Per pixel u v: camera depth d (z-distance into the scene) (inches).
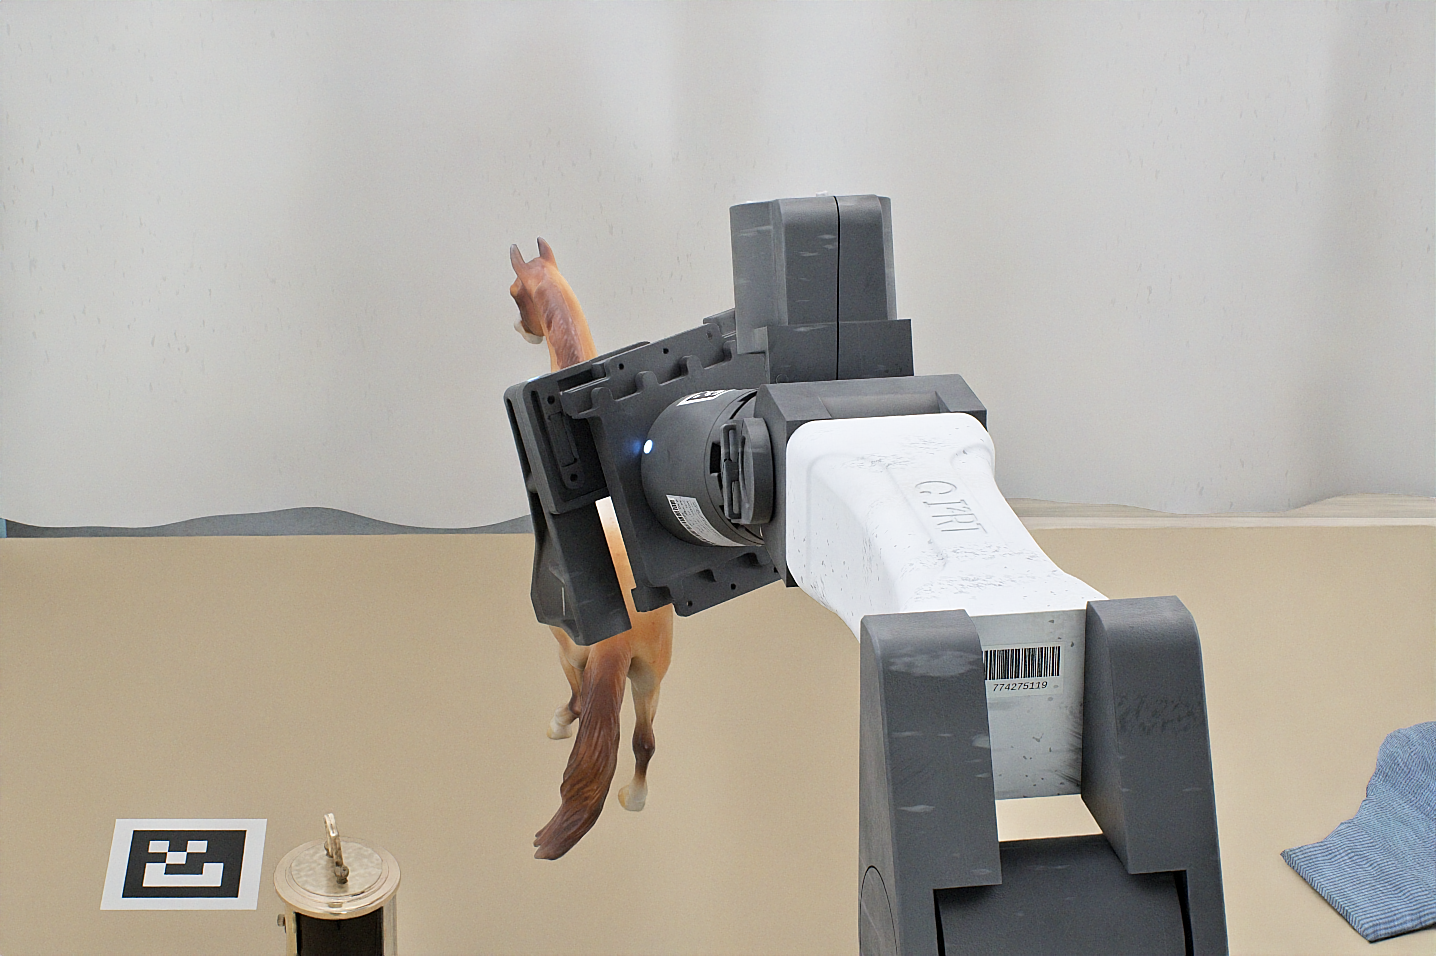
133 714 70.55
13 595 74.15
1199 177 74.42
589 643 53.57
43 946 64.20
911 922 38.35
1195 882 38.84
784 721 70.95
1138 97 73.81
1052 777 40.51
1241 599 75.30
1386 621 74.71
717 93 73.13
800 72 72.98
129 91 71.73
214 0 71.28
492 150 72.80
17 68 71.43
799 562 46.08
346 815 67.86
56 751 69.40
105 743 69.67
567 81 72.80
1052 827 68.14
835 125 73.10
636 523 52.96
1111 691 39.05
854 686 72.09
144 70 71.61
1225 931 38.84
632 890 66.09
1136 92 73.75
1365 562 76.71
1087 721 40.14
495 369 75.28
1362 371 77.59
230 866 66.37
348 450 76.61
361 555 75.86
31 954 64.00
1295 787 69.48
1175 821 38.90
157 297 74.09
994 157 74.11
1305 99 73.58
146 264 73.64
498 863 66.69
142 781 68.62
